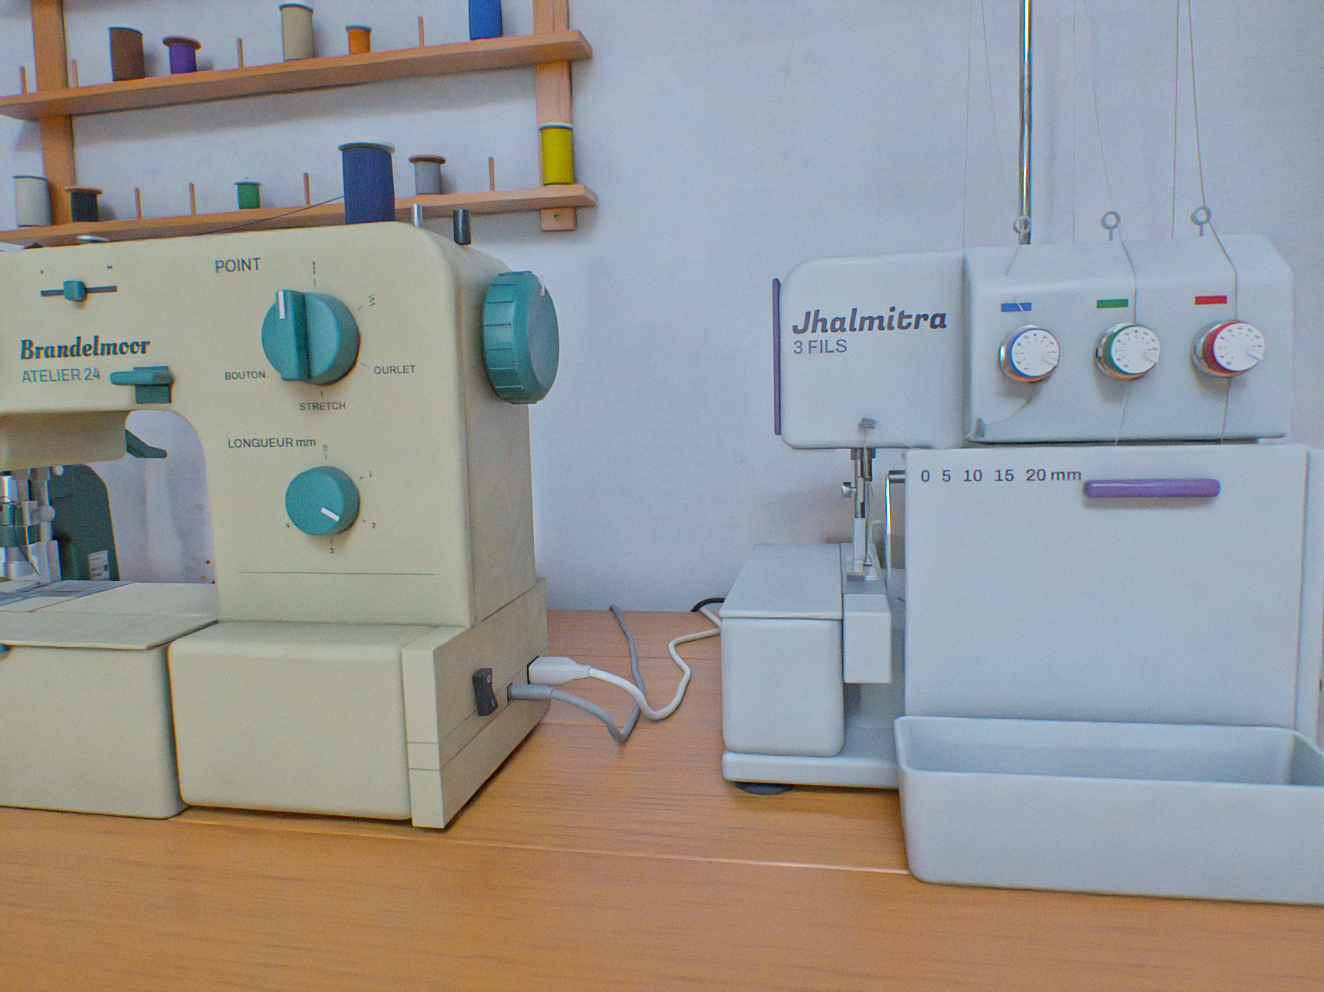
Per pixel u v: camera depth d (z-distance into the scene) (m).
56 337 0.472
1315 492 0.393
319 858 0.403
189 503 0.960
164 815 0.443
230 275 0.450
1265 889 0.342
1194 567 0.402
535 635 0.547
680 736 0.539
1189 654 0.406
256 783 0.432
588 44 0.807
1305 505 0.395
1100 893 0.355
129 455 0.968
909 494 0.421
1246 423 0.430
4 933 0.348
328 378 0.437
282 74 0.837
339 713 0.420
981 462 0.414
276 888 0.379
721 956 0.325
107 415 0.571
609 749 0.522
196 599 0.527
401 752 0.417
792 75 0.803
